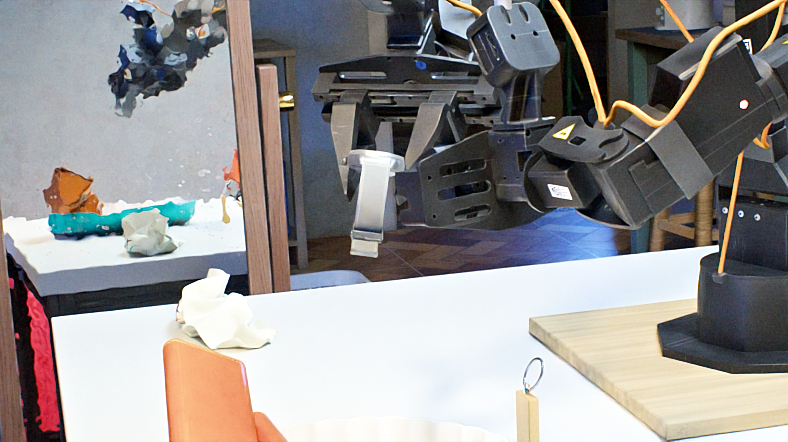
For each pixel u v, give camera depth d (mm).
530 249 5264
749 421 1356
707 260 1551
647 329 1617
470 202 1009
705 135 934
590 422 1400
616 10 5717
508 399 1474
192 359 1229
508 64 980
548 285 1884
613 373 1479
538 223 5659
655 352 1537
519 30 997
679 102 916
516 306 1797
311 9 5448
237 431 1163
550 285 1883
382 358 1624
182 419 1142
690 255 1996
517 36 993
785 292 1478
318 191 5576
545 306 1791
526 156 1001
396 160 1132
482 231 5576
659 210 942
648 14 5484
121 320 1825
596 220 982
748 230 1523
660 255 2004
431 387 1521
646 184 934
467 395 1492
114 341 1739
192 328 1732
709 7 4645
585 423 1398
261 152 2095
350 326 1750
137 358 1669
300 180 5084
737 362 1463
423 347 1655
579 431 1379
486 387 1513
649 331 1610
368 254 1130
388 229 5658
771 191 1491
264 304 1864
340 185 5593
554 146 973
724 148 940
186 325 1734
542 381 1522
